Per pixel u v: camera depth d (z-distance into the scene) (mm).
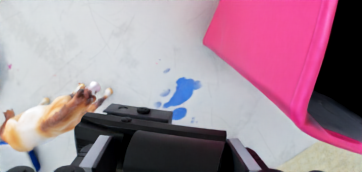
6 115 321
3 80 348
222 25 249
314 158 1302
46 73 350
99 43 342
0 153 358
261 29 136
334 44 347
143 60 353
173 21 339
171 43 348
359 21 335
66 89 359
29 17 321
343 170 1365
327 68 357
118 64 353
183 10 335
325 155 1304
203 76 364
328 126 101
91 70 353
